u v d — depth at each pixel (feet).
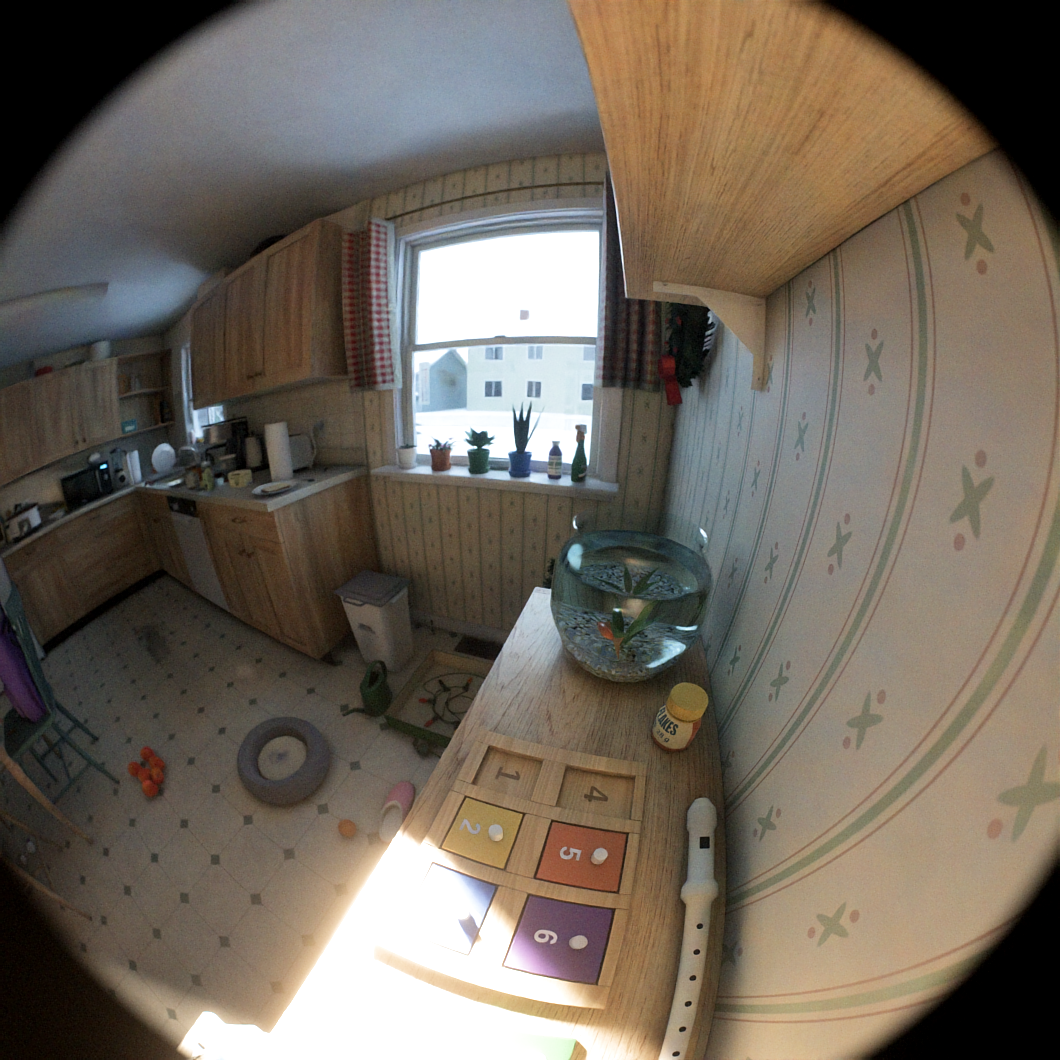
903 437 0.377
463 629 6.153
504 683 1.408
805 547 0.774
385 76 0.992
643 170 0.408
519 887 0.619
